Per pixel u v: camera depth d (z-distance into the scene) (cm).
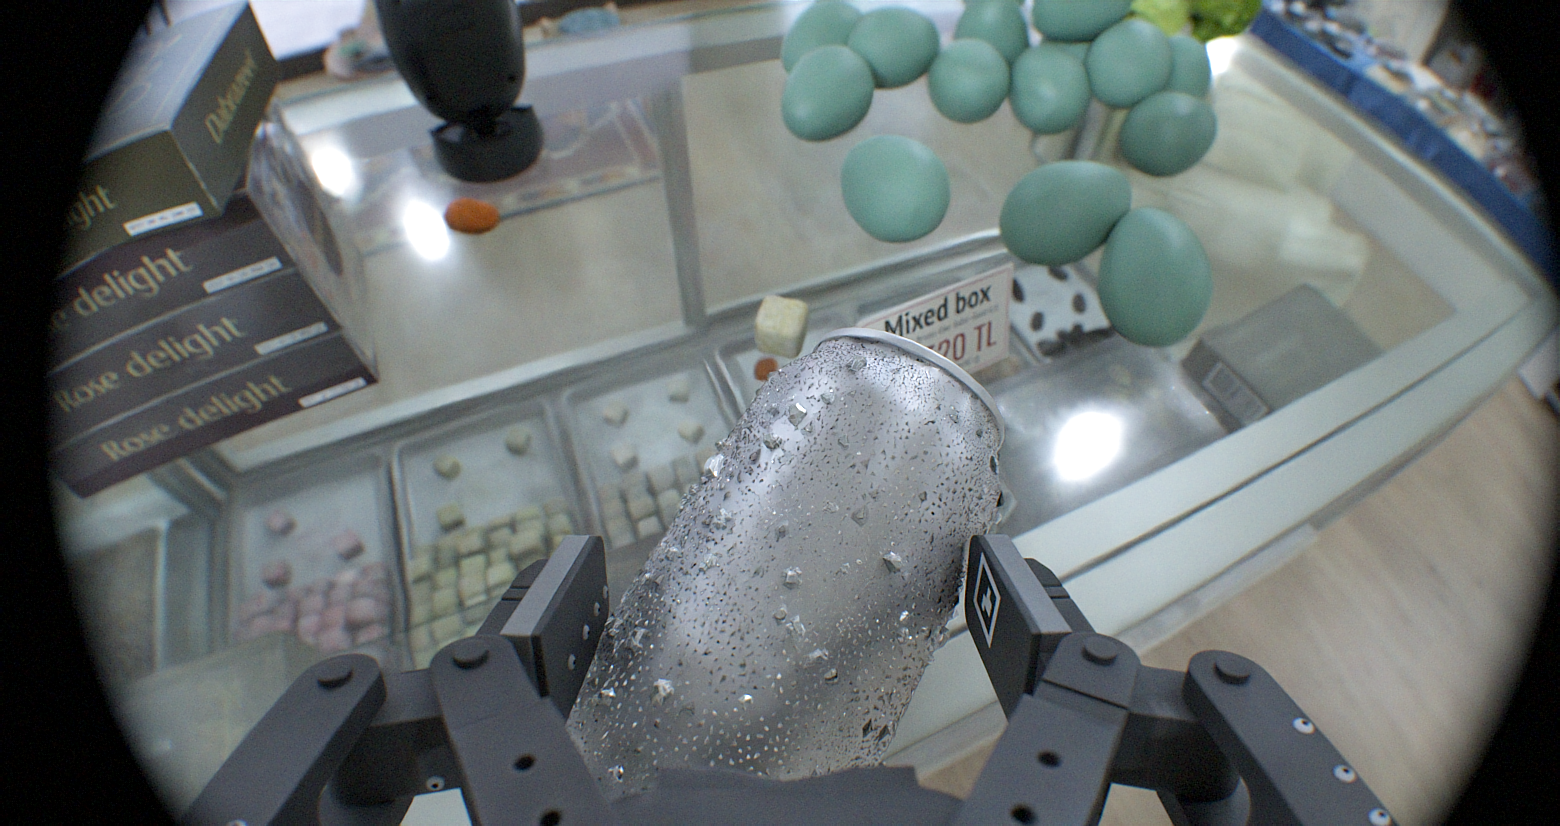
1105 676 9.1
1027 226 36.3
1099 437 43.4
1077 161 36.5
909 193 35.6
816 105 42.4
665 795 7.3
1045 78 44.3
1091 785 6.7
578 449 73.5
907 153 35.9
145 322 23.5
